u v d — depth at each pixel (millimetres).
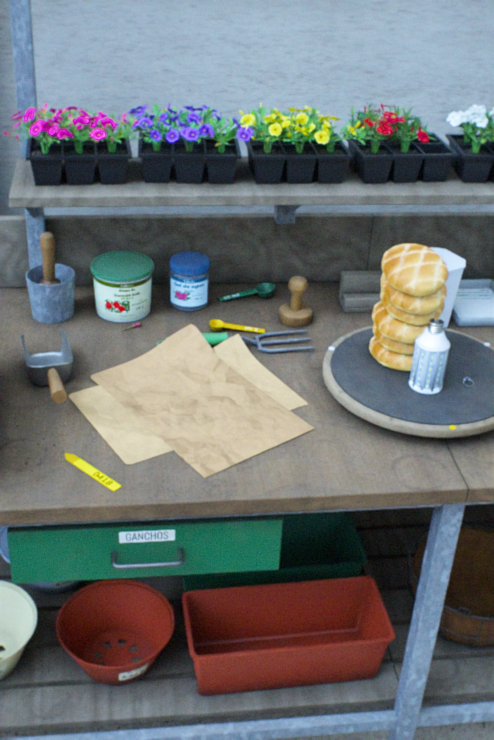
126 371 1814
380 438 1672
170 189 1776
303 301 2088
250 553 1629
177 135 1717
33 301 1944
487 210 2304
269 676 1935
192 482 1548
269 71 2062
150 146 1811
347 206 2254
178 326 1972
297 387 1798
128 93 2050
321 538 2264
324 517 2238
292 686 1969
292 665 1923
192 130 1729
